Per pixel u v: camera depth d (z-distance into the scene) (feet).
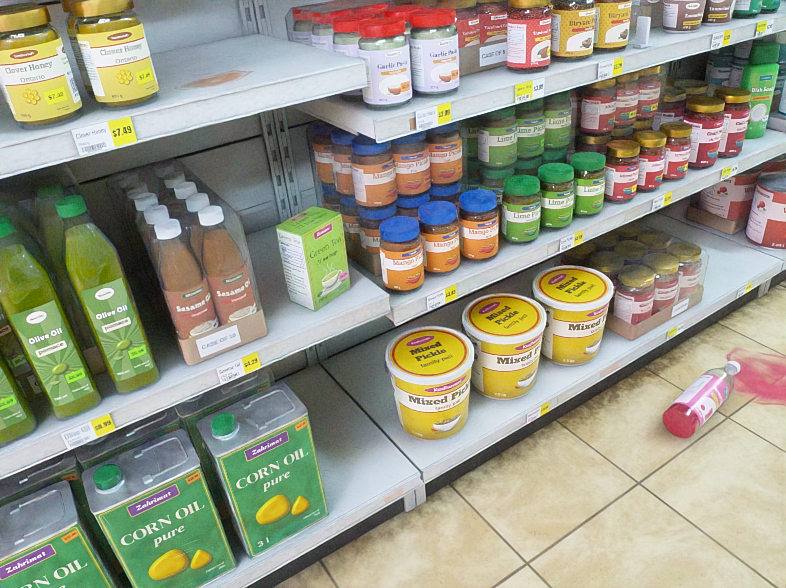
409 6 3.109
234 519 3.272
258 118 3.768
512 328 4.033
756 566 3.514
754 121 4.936
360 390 4.481
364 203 3.436
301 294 3.172
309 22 3.315
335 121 3.115
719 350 5.173
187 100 2.300
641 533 3.775
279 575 3.646
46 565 2.656
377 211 3.459
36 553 2.606
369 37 2.801
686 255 4.756
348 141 3.444
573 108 4.268
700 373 4.954
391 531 3.947
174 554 3.033
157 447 3.007
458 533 3.893
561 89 3.326
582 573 3.587
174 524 2.955
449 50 2.890
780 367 4.923
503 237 3.901
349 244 3.765
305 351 4.706
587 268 4.575
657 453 4.298
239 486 3.082
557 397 4.299
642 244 4.956
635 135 4.193
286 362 4.665
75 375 2.548
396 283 3.383
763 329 5.359
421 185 3.514
